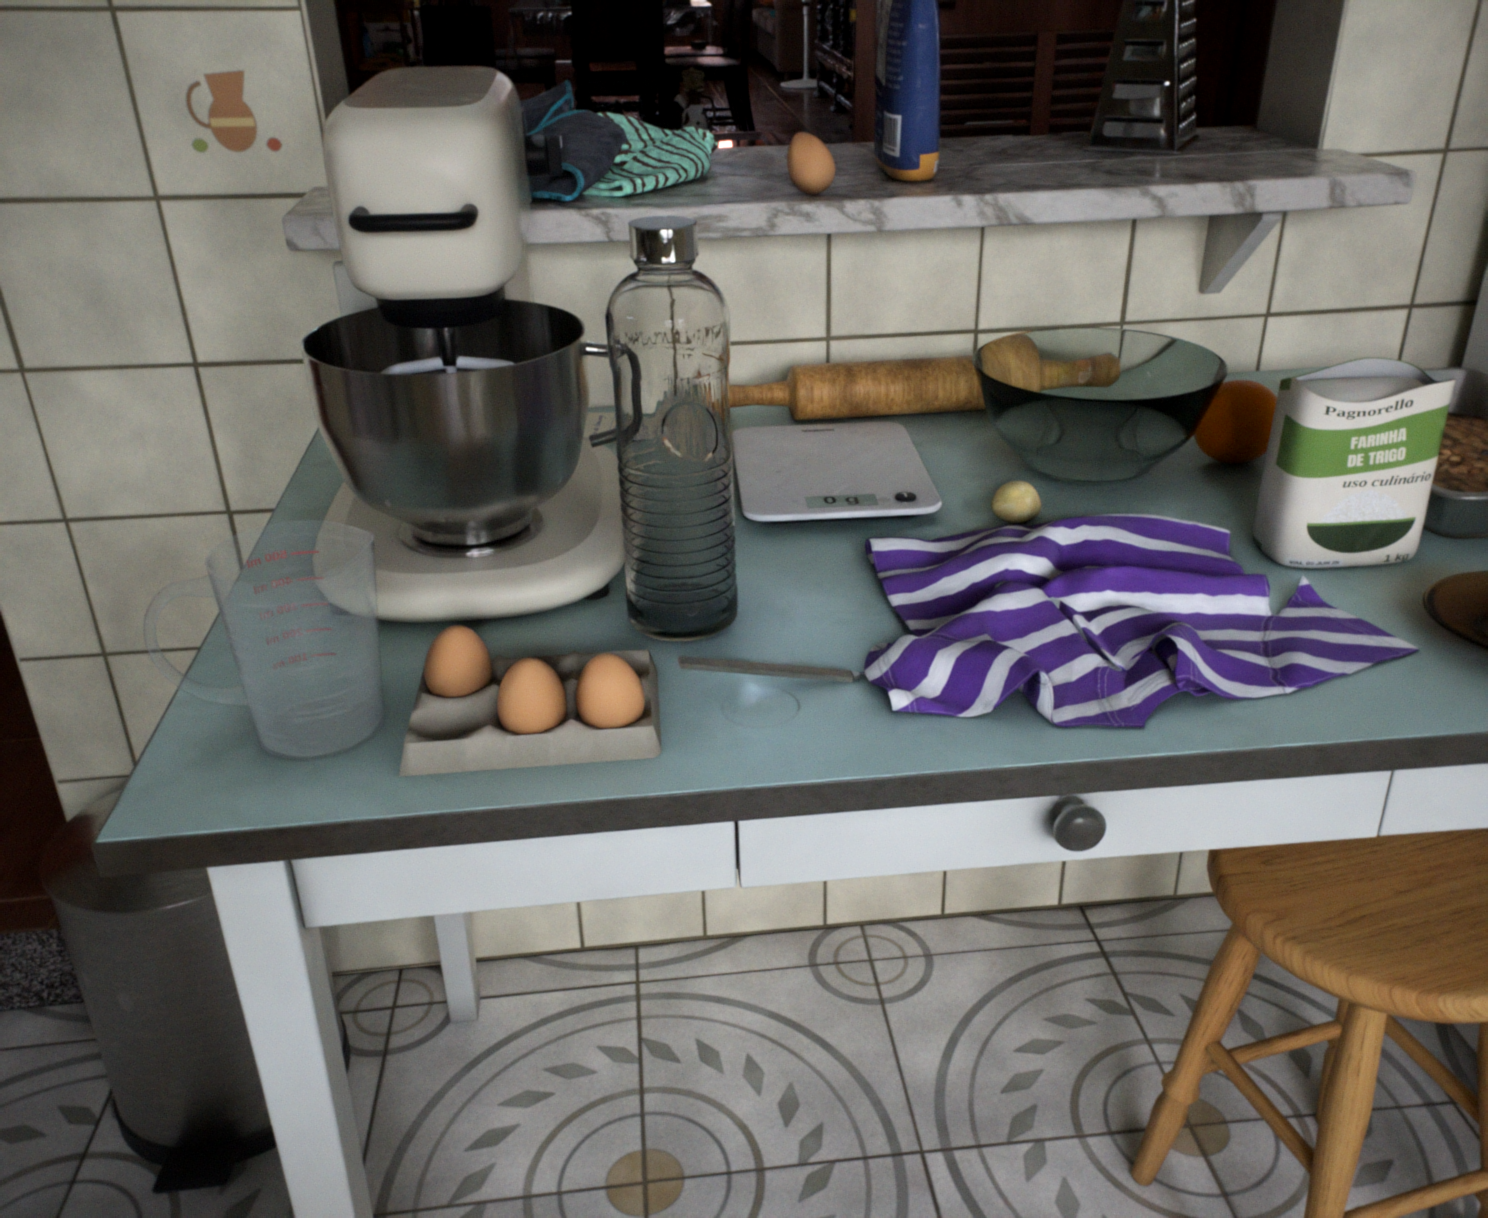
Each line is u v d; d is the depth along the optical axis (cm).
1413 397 99.1
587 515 107.5
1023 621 94.6
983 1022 166.5
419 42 984.6
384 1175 148.1
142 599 148.9
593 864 87.4
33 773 218.4
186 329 136.6
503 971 175.6
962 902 182.6
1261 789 90.8
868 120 254.5
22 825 206.1
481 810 78.4
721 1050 162.9
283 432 142.3
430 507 95.3
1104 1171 147.2
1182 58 140.0
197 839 76.9
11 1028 169.0
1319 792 91.5
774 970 174.9
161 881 135.0
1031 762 81.9
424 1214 143.6
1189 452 127.8
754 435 128.8
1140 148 142.3
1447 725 85.1
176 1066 142.9
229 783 81.2
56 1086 160.5
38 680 151.9
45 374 136.9
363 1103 156.9
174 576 148.1
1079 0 249.7
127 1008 139.5
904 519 114.9
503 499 96.2
